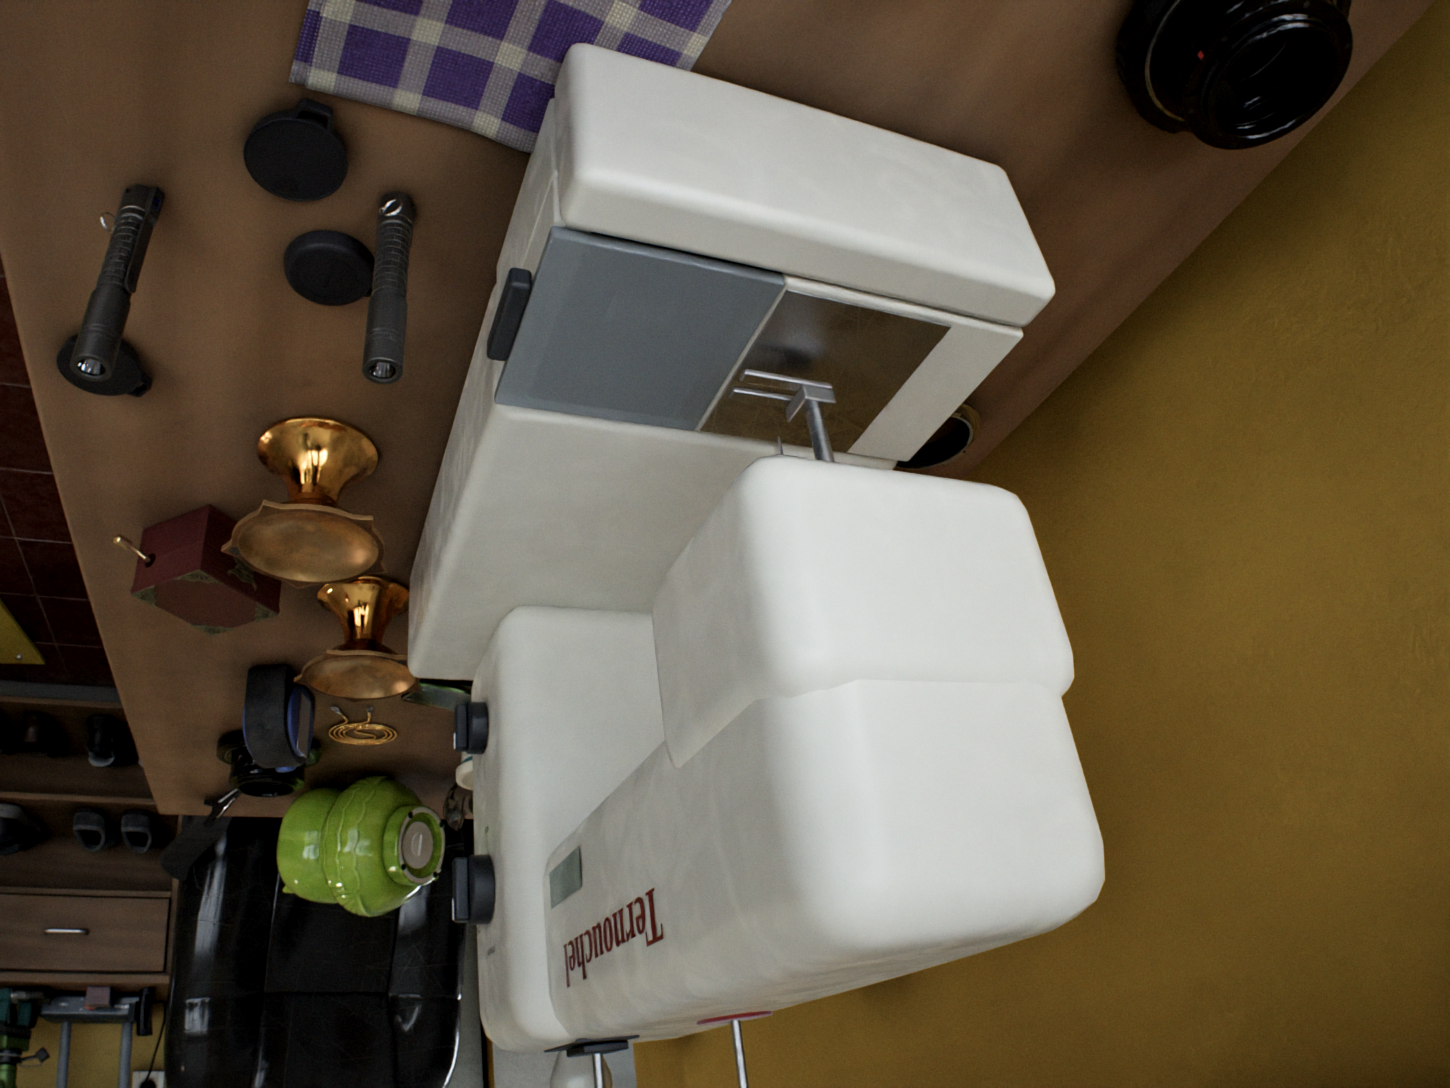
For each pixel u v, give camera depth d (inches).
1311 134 17.67
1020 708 10.38
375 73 12.72
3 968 76.87
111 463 19.08
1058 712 10.66
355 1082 59.20
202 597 20.93
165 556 20.52
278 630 26.24
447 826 69.23
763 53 13.44
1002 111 14.78
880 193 13.54
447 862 67.70
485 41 12.61
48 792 99.31
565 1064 34.63
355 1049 60.23
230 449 19.30
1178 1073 18.36
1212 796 18.64
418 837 35.79
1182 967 18.71
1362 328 16.52
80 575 76.97
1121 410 22.01
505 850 17.85
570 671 19.64
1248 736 18.04
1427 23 15.37
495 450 15.69
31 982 77.40
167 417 18.17
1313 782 16.62
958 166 14.89
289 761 27.68
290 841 35.48
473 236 15.59
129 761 104.69
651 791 12.57
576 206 11.69
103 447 18.62
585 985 14.55
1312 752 16.72
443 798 41.18
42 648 86.89
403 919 65.33
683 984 11.70
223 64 12.28
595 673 19.84
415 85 12.98
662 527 18.41
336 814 34.94
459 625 20.81
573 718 19.14
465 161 14.32
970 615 10.52
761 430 16.08
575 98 12.10
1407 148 15.77
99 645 87.80
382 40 12.32
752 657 9.93
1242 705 18.25
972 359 15.25
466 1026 78.71
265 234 14.87
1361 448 16.40
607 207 11.74
